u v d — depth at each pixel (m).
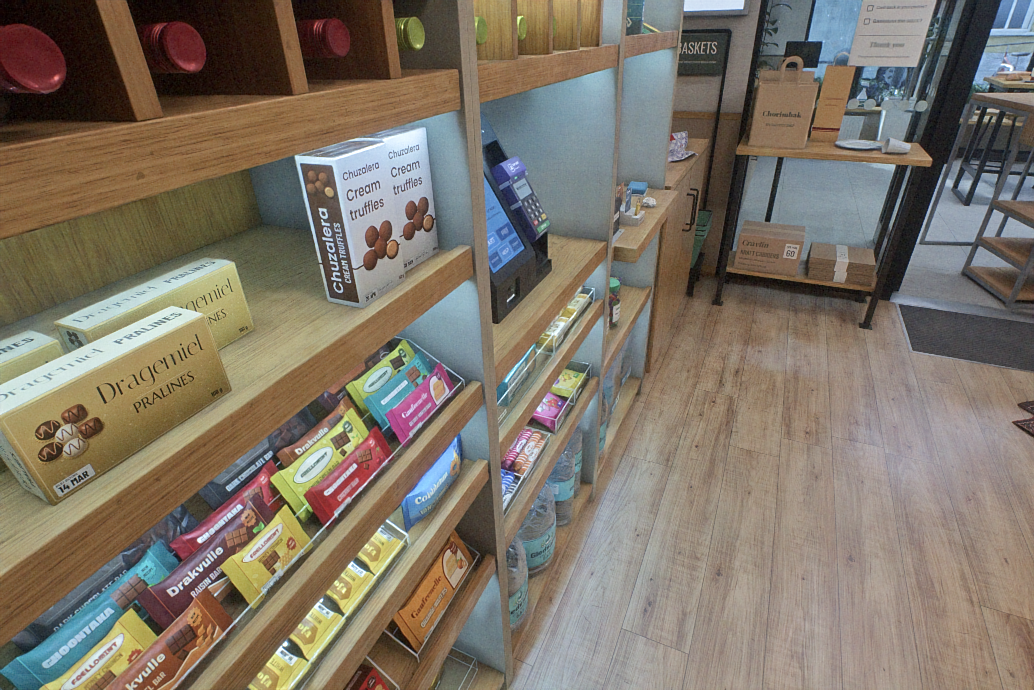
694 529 1.741
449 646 0.934
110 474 0.385
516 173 1.070
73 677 0.423
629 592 1.557
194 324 0.425
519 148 1.343
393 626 0.914
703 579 1.584
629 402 2.173
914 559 1.613
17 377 0.359
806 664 1.363
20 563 0.308
